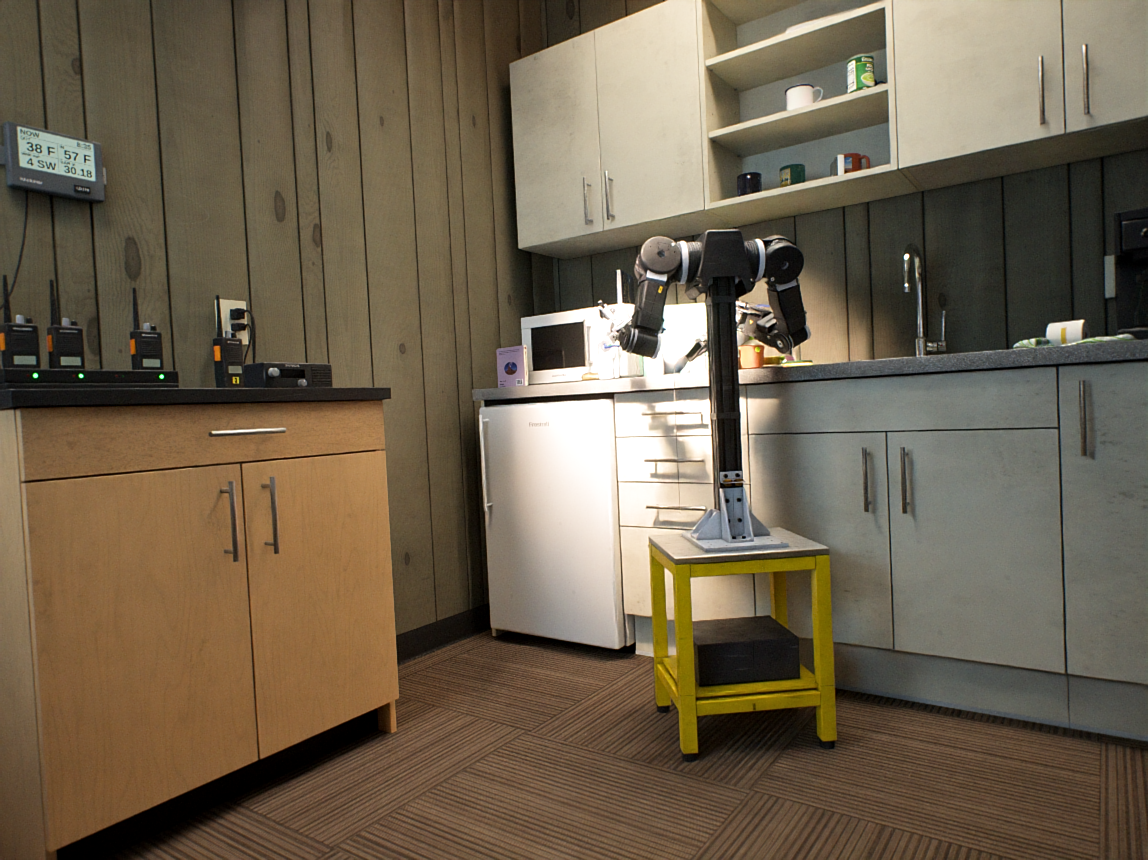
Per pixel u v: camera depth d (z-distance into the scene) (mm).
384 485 1939
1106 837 1364
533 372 2845
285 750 1769
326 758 1837
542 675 2342
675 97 2536
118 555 1416
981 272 2323
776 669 1801
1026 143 1983
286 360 2192
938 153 2086
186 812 1578
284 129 2203
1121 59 1844
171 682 1490
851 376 1958
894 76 2142
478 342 2865
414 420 2592
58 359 1523
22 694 1347
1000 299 2298
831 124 2420
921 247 2417
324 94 2320
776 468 2128
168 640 1487
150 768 1454
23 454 1296
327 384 1979
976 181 2318
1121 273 1926
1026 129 1965
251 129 2118
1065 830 1392
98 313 1789
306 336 2249
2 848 1447
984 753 1702
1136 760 1637
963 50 2038
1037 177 2227
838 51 2423
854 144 2489
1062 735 1771
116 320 1817
